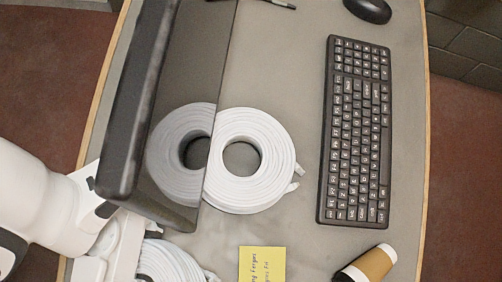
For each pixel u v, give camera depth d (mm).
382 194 705
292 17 814
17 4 1771
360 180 706
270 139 675
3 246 350
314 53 794
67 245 413
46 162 1571
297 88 769
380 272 629
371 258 641
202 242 671
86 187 437
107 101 724
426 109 788
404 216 718
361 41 796
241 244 676
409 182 738
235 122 679
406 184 736
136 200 308
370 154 726
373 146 728
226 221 685
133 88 313
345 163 711
